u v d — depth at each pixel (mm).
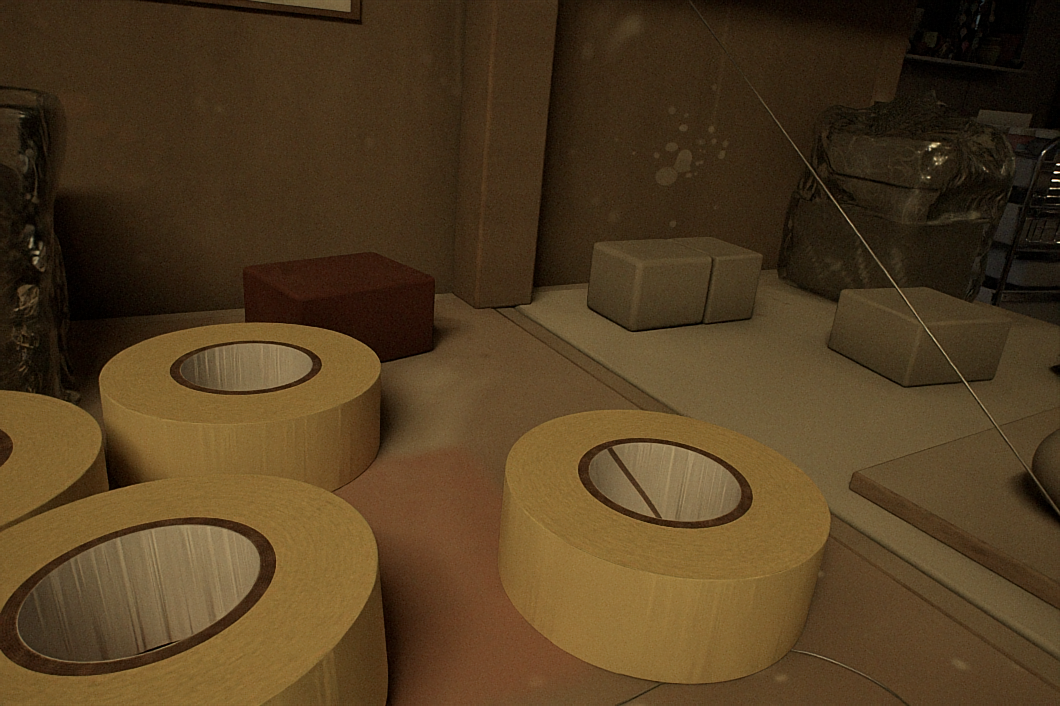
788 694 286
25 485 286
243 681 195
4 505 273
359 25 616
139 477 361
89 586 252
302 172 634
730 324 713
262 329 460
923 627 329
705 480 359
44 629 235
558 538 285
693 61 791
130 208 580
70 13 521
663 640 279
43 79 526
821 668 301
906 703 286
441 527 366
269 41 588
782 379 592
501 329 643
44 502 277
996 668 309
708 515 360
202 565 269
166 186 587
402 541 353
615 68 747
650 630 278
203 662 201
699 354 628
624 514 304
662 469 369
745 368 607
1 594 228
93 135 552
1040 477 392
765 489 333
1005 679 304
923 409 560
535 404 508
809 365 627
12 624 215
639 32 747
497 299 695
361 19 615
